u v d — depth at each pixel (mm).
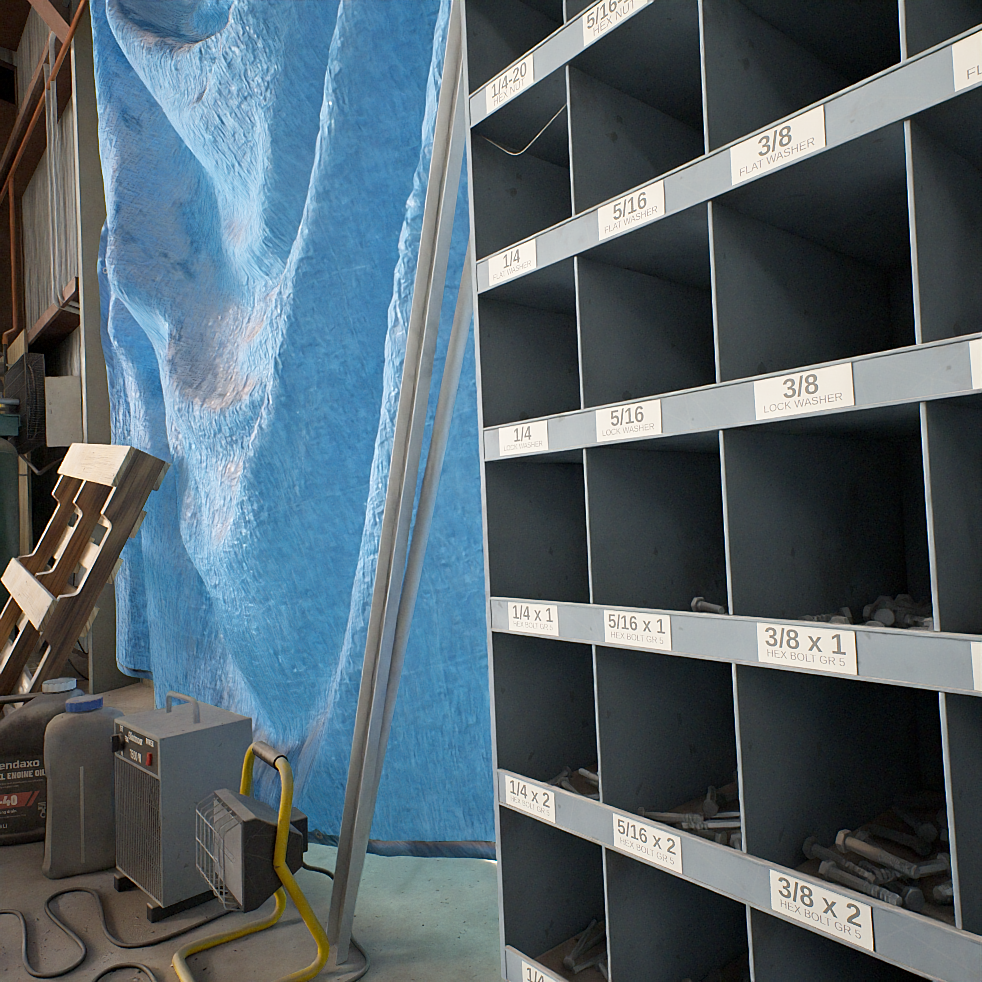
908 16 477
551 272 734
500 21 845
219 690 2170
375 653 1174
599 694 675
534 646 827
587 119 708
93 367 3516
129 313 2697
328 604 1680
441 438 1061
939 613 461
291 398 1549
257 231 1856
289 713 1865
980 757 492
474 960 1238
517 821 798
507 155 840
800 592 635
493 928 1331
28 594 2338
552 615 712
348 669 1408
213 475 1938
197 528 2020
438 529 1309
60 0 3586
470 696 1320
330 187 1430
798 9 636
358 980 1199
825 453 676
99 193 3576
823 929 516
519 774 756
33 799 1806
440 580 1323
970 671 447
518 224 846
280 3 1601
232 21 1654
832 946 635
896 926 481
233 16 1651
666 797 728
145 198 2377
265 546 1681
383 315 1492
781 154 533
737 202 588
